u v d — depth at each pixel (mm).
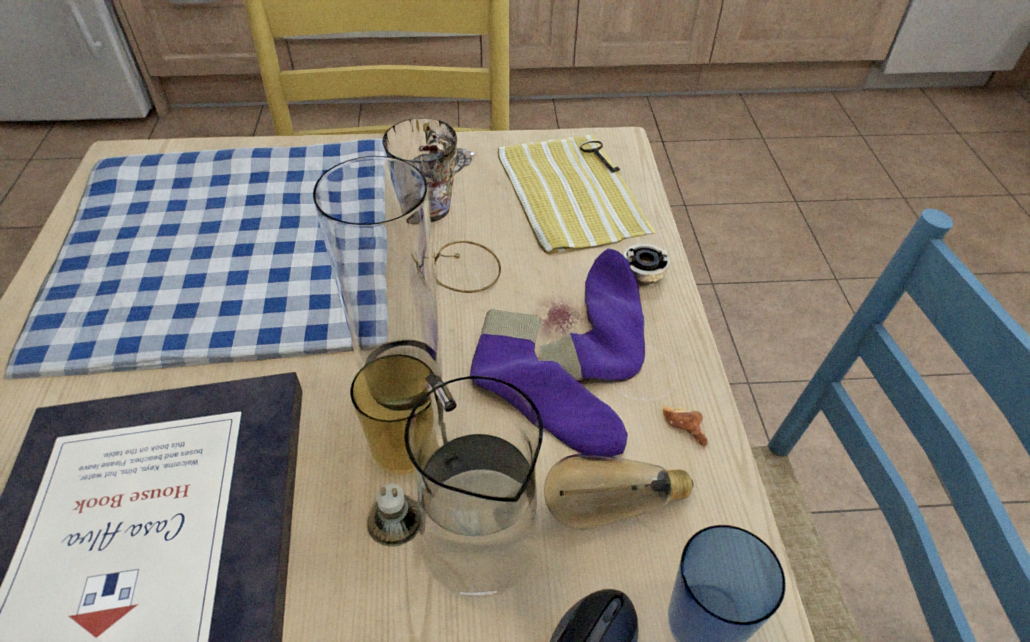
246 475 648
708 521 657
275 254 881
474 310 830
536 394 727
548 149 1042
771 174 2257
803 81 2564
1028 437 656
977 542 706
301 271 862
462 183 991
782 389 1692
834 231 2076
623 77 2506
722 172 2261
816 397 951
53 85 2251
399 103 2511
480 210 952
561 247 902
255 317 811
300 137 1060
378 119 2442
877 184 2229
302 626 591
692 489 678
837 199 2176
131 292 835
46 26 2118
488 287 851
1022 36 2411
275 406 697
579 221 936
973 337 710
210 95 2455
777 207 2147
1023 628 650
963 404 1670
